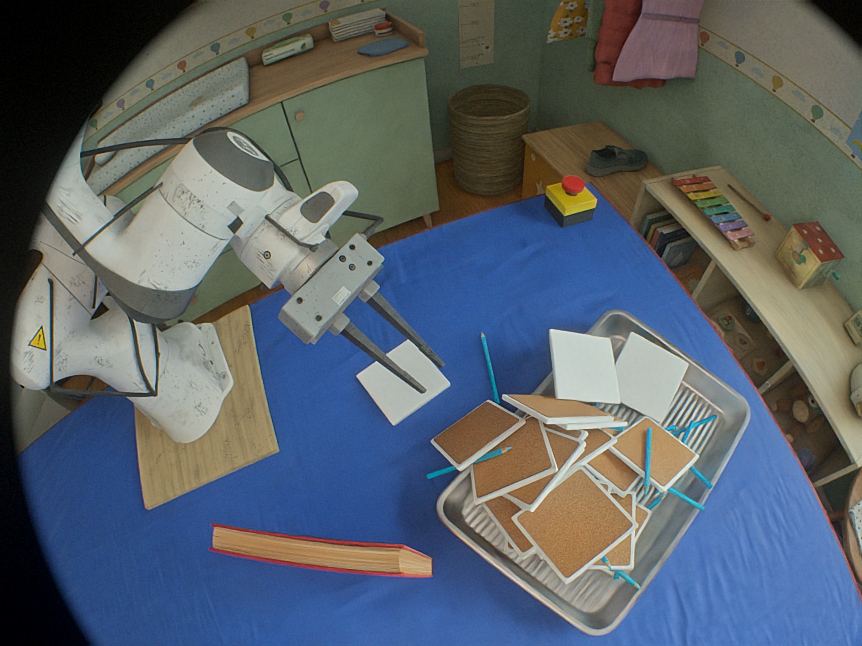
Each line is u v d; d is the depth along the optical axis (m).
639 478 0.538
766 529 0.545
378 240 1.863
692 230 1.043
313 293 0.393
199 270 0.298
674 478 0.523
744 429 0.572
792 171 0.962
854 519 0.790
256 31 1.032
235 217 0.289
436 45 1.493
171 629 0.445
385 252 0.747
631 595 0.481
